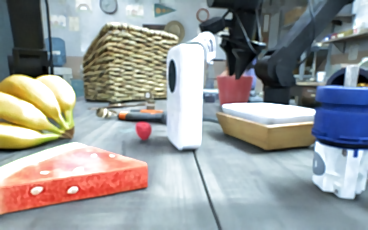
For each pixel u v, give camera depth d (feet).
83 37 12.999
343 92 0.604
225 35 1.960
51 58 1.725
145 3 12.875
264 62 1.898
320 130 0.661
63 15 12.748
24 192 0.568
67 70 12.369
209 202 0.651
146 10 12.938
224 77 2.346
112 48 2.653
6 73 13.156
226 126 1.264
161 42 3.151
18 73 1.676
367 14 8.719
